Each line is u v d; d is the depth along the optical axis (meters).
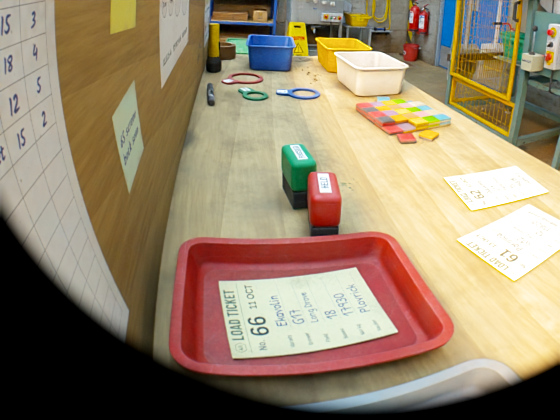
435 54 5.489
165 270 0.270
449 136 0.735
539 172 0.553
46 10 0.128
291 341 0.208
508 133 2.353
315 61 1.369
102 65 0.210
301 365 0.163
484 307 0.257
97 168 0.177
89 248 0.131
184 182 0.461
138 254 0.216
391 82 1.006
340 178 0.544
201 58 1.004
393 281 0.303
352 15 5.762
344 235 0.351
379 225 0.421
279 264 0.318
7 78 0.090
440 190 0.515
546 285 0.273
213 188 0.463
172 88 0.504
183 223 0.364
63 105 0.142
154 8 0.383
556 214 0.416
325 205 0.364
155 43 0.391
